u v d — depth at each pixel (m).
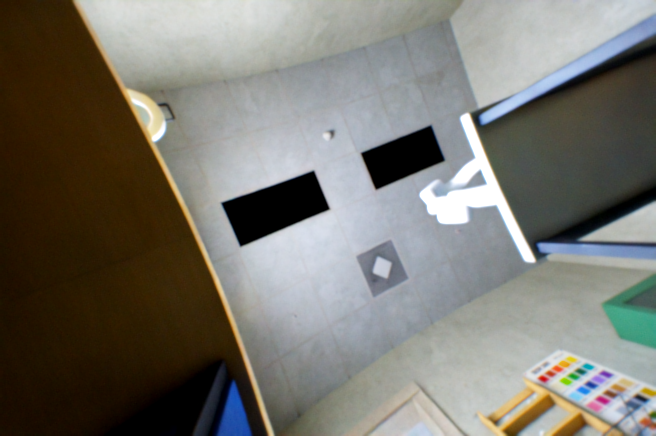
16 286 0.526
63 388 0.528
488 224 3.179
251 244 2.416
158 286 0.575
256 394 0.608
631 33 0.563
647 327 1.858
